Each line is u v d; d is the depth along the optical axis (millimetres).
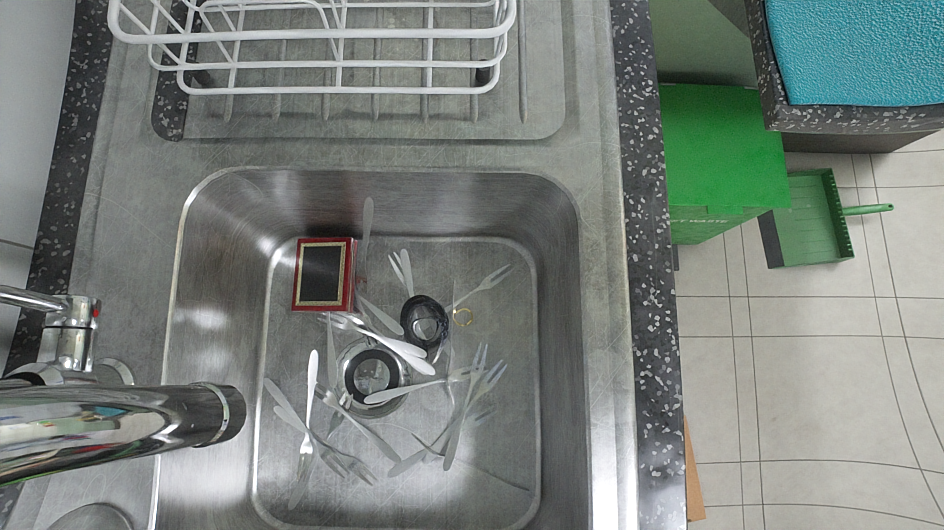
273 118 474
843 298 1299
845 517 1191
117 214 450
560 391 496
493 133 471
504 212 549
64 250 446
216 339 503
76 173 462
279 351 595
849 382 1254
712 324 1287
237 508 528
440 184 484
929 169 1371
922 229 1337
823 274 1312
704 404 1247
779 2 500
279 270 615
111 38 491
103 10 497
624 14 493
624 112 471
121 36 368
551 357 534
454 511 559
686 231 1191
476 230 603
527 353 593
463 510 559
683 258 1323
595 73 476
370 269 615
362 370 587
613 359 422
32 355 427
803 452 1220
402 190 498
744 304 1297
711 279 1311
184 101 476
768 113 496
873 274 1312
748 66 1009
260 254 593
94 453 136
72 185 459
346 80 483
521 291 608
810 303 1297
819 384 1254
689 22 889
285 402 574
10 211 427
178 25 449
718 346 1276
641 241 446
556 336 515
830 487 1204
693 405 1247
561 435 488
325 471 568
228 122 474
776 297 1302
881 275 1311
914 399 1247
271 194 511
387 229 603
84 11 497
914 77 480
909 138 1307
